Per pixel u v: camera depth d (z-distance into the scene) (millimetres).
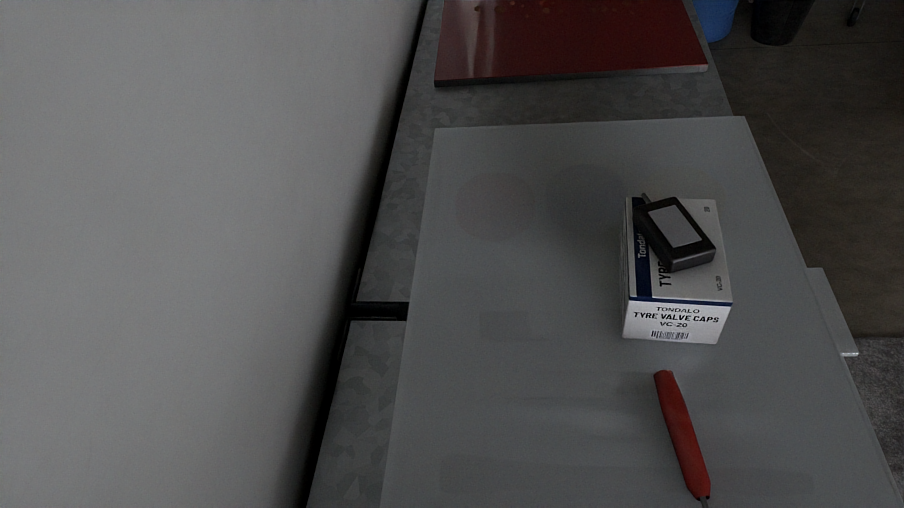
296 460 345
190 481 238
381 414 370
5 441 155
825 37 3032
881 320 1943
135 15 205
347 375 391
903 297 1991
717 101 541
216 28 258
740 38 3102
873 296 2005
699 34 616
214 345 256
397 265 449
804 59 2926
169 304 224
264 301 304
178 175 230
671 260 307
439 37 648
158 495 218
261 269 301
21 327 160
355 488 341
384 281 440
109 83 193
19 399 159
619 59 585
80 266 180
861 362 1849
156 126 217
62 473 173
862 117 2604
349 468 349
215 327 257
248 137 287
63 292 174
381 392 380
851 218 2237
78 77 179
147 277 212
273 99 314
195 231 242
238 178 277
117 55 196
